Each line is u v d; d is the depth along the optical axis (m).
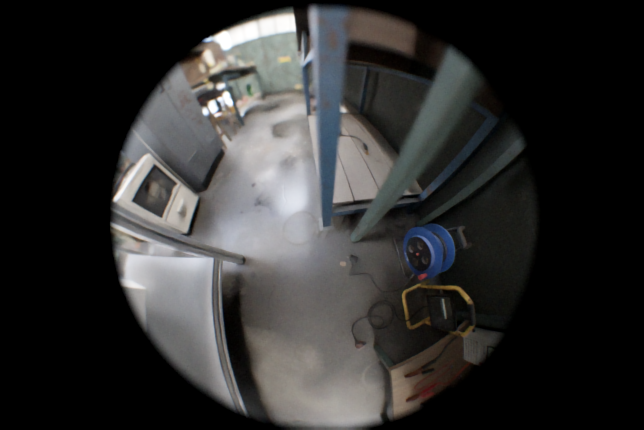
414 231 0.491
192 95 0.412
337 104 0.157
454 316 0.251
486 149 0.215
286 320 0.466
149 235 0.134
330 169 0.299
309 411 0.198
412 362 0.223
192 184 0.706
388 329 0.436
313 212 0.722
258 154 0.998
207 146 0.742
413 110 0.507
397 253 0.599
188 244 0.268
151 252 0.530
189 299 0.279
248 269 0.569
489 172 0.214
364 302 0.508
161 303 0.232
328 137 0.216
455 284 0.414
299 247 0.631
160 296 0.246
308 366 0.355
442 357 0.203
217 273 0.375
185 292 0.288
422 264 0.428
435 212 0.525
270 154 0.986
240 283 0.532
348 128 0.874
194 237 0.632
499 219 0.214
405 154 0.170
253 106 1.959
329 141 0.225
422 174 0.615
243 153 1.027
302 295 0.525
